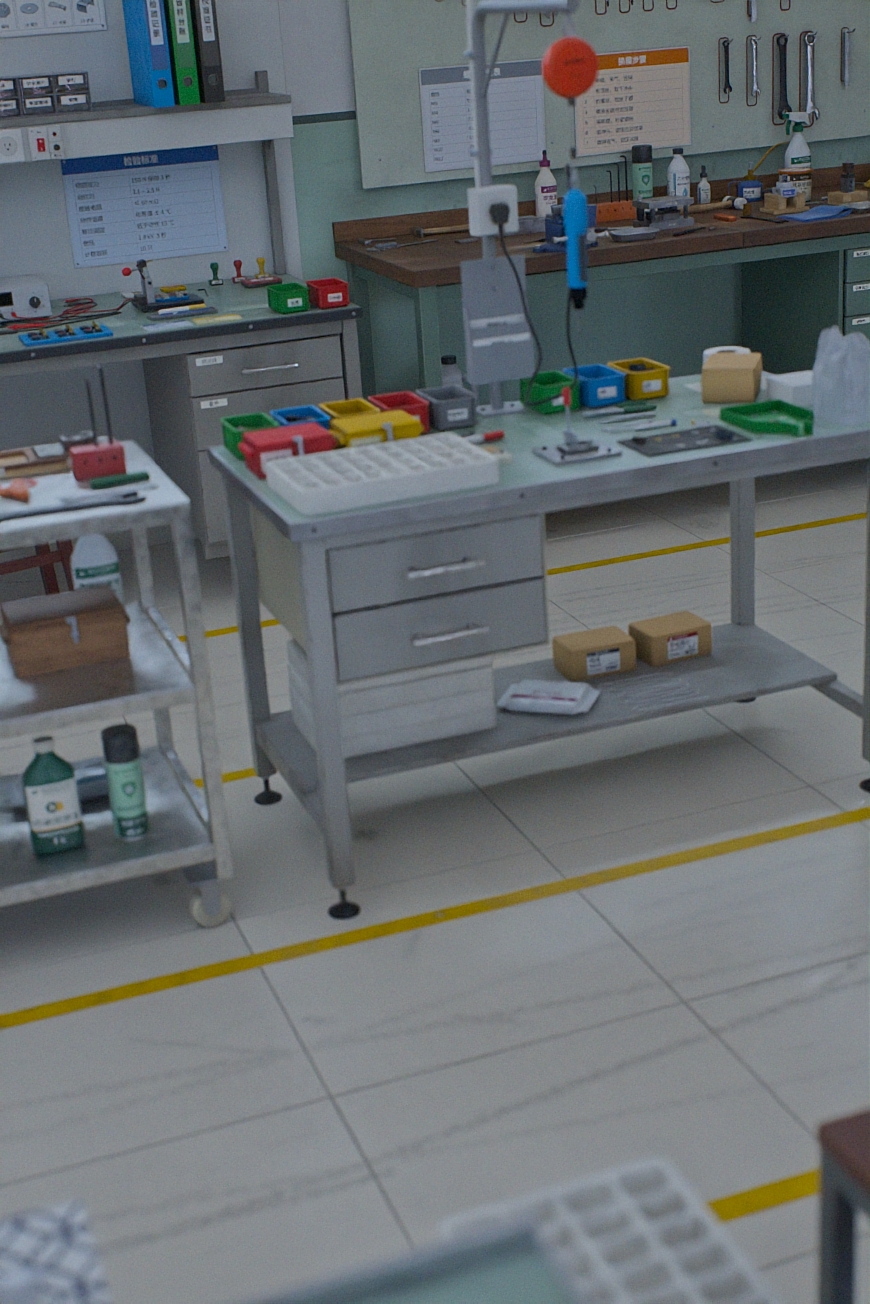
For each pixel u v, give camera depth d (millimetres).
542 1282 1184
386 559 3015
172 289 5088
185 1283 2308
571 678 3676
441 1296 1178
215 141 4866
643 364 3630
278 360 4651
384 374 5529
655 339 5819
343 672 3053
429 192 5397
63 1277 1412
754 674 3657
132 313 4783
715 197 5714
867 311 5286
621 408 3490
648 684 3640
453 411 3428
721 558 4966
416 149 5305
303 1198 2455
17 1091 2742
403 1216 2406
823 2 5617
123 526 2867
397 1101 2654
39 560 4722
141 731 4061
